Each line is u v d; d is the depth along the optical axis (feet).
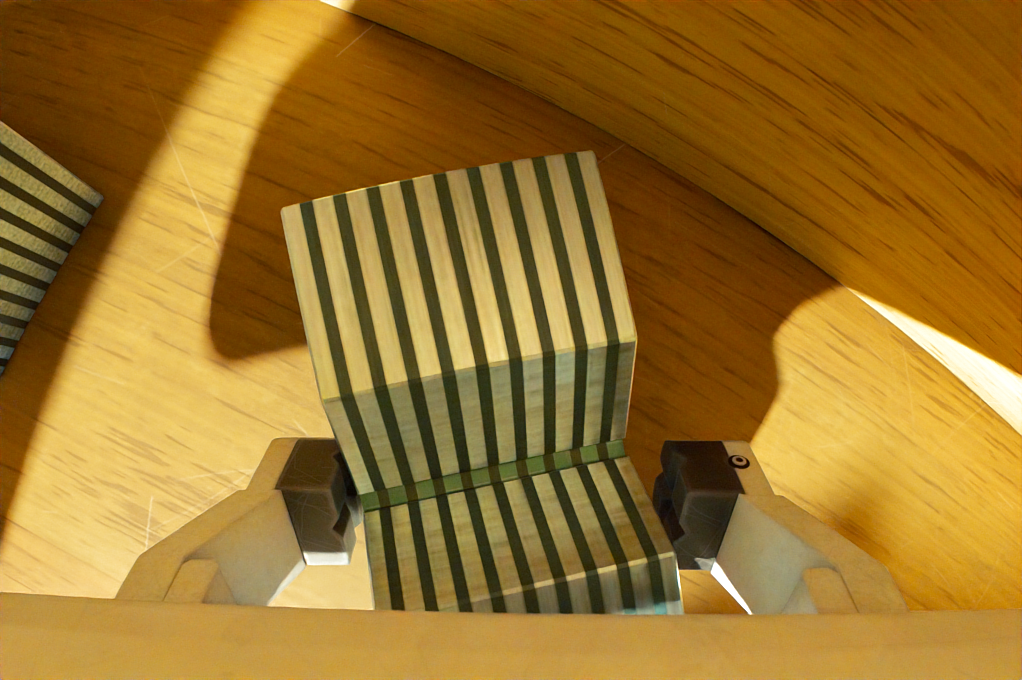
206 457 0.414
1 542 0.413
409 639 0.193
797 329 0.424
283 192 0.389
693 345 0.422
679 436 0.432
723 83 0.286
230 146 0.380
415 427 0.310
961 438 0.446
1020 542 0.465
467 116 0.387
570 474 0.345
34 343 0.393
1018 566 0.469
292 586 0.432
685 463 0.305
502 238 0.277
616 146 0.396
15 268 0.340
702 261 0.412
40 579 0.420
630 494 0.332
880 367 0.432
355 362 0.282
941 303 0.359
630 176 0.400
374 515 0.343
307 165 0.387
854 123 0.261
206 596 0.243
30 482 0.408
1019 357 0.353
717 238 0.410
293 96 0.377
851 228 0.346
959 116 0.214
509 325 0.284
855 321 0.425
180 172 0.381
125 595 0.243
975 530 0.460
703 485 0.291
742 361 0.426
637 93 0.332
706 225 0.408
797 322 0.423
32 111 0.363
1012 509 0.459
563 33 0.306
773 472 0.440
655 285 0.414
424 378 0.286
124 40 0.359
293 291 0.400
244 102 0.375
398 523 0.338
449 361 0.285
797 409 0.433
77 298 0.390
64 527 0.415
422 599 0.306
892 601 0.224
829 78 0.242
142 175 0.379
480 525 0.330
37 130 0.366
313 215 0.270
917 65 0.203
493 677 0.180
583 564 0.308
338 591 0.435
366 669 0.183
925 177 0.265
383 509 0.345
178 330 0.399
